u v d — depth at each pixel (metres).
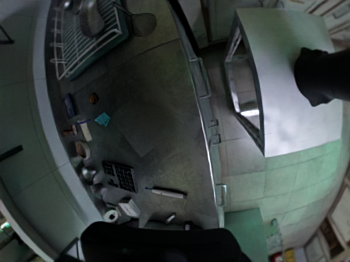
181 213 0.427
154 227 0.452
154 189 0.409
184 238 0.133
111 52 0.321
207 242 0.122
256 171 1.123
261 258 0.623
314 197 0.908
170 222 0.467
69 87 0.422
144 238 0.128
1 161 0.183
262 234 0.870
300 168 0.937
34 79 0.338
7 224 0.081
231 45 0.481
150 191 0.437
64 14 0.291
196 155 0.337
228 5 0.378
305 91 0.230
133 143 0.391
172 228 0.436
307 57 0.179
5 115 0.216
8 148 0.223
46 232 0.267
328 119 0.224
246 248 0.814
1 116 0.197
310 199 0.939
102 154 0.460
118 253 0.085
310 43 0.179
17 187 0.227
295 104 0.270
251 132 0.494
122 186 0.464
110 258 0.082
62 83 0.433
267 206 1.185
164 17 0.248
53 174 0.398
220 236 0.133
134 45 0.295
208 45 0.922
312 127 0.262
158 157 0.377
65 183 0.440
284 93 0.276
